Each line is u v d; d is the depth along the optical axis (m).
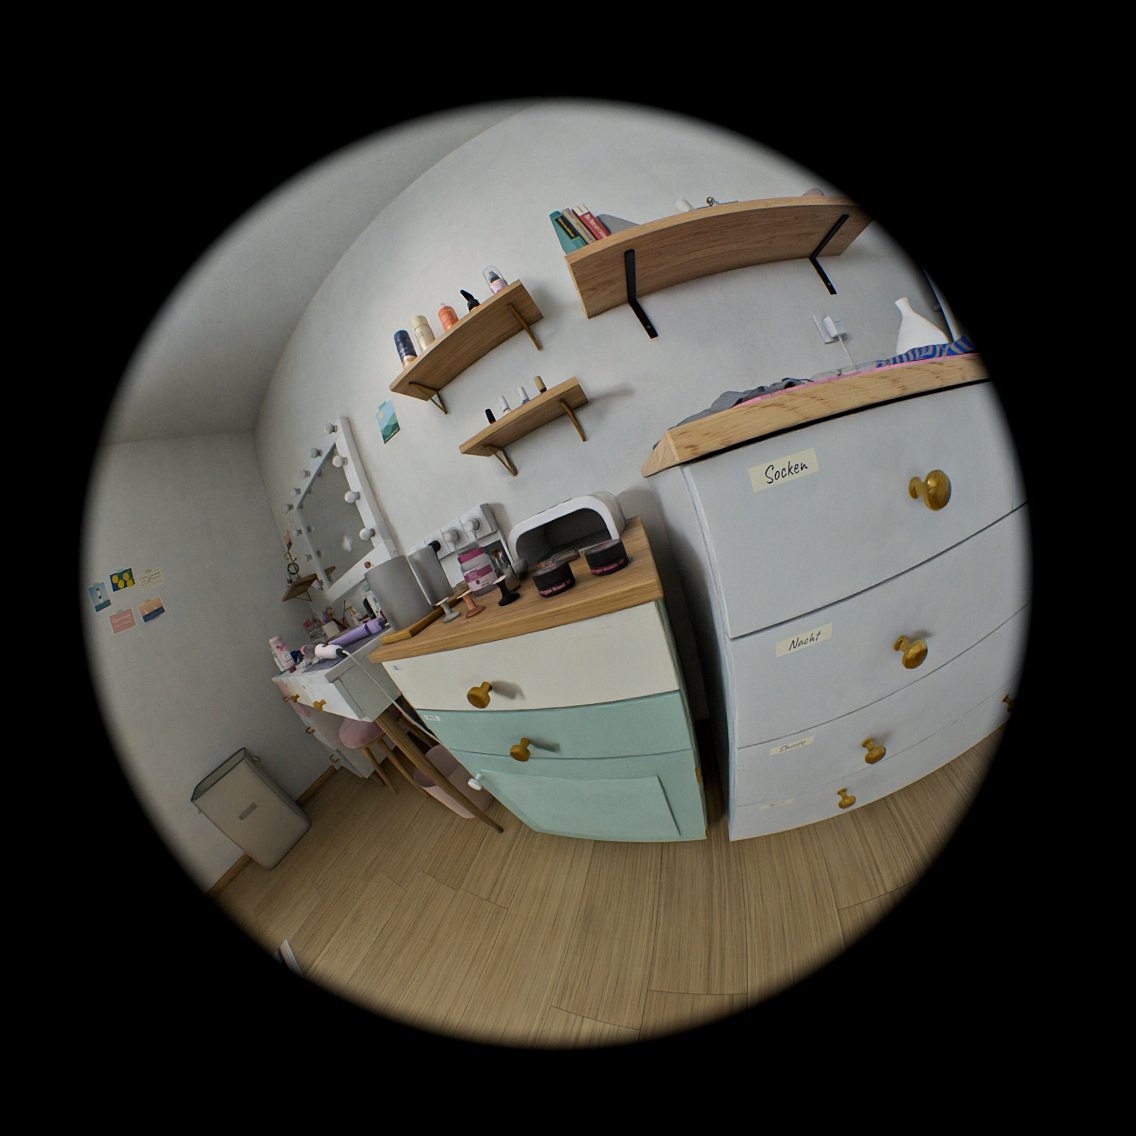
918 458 0.084
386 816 0.723
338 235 0.355
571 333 0.480
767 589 0.170
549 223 0.348
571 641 0.247
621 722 0.268
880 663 0.145
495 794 0.461
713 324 0.381
